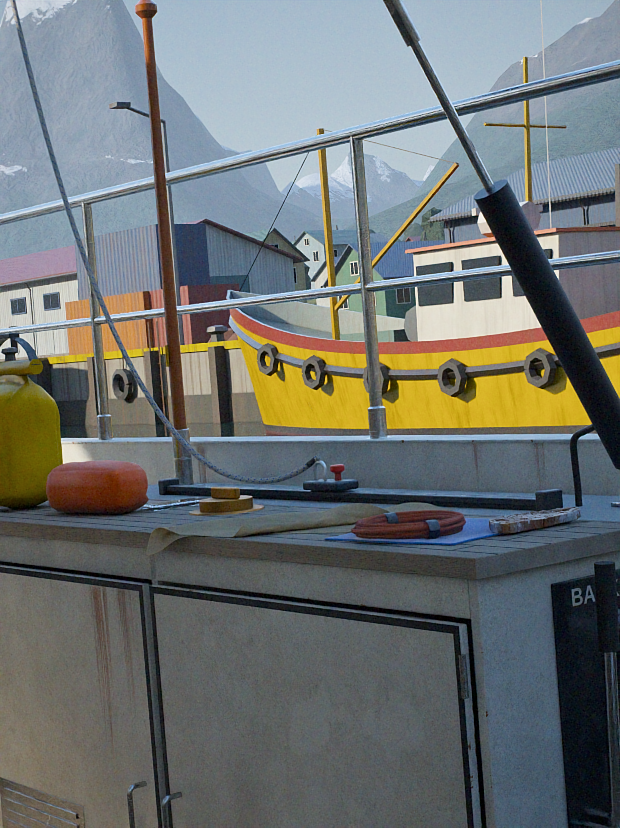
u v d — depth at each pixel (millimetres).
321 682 2445
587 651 2300
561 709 2268
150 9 3673
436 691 2237
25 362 3414
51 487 3260
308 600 3035
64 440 4500
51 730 3154
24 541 3214
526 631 2234
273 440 3663
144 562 2858
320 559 2417
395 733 2316
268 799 2584
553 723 2264
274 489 3240
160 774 2851
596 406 2541
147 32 3685
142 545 2820
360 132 3388
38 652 3169
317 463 3132
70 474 3227
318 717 2459
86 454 4349
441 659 2223
